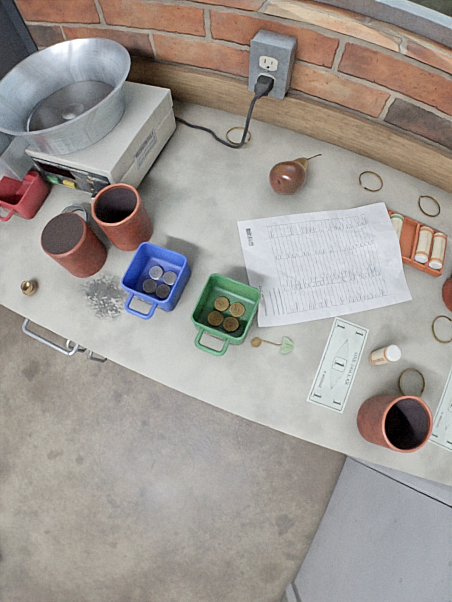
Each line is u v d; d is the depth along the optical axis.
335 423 0.522
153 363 0.550
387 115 0.569
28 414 1.363
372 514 0.900
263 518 1.253
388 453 0.506
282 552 1.208
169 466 1.315
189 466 1.316
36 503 1.248
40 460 1.306
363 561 0.804
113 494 1.275
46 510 1.241
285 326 0.568
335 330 0.565
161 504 1.267
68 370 1.424
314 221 0.624
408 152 0.606
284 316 0.572
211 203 0.635
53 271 0.596
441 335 0.563
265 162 0.663
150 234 0.605
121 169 0.543
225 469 1.313
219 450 1.336
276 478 1.302
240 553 1.208
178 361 0.551
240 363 0.551
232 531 1.237
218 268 0.597
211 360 0.552
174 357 0.553
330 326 0.568
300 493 1.282
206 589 1.159
